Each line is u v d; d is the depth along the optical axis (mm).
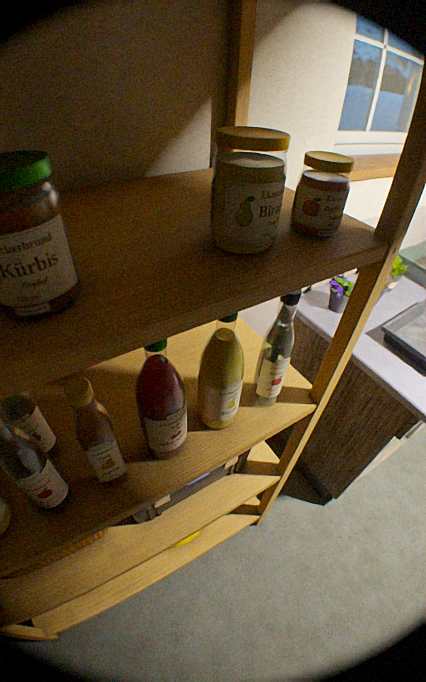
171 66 537
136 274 356
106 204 517
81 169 577
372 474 1536
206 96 605
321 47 644
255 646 1022
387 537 1308
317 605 1123
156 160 641
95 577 764
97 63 477
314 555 1267
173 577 1203
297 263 383
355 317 540
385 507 1410
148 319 298
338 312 1137
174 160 660
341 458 1227
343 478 1254
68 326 288
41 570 765
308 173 413
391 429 960
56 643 989
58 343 271
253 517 1263
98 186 589
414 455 1607
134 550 820
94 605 1010
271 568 1232
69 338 276
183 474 588
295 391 738
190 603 1135
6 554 468
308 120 761
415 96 1128
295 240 430
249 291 341
